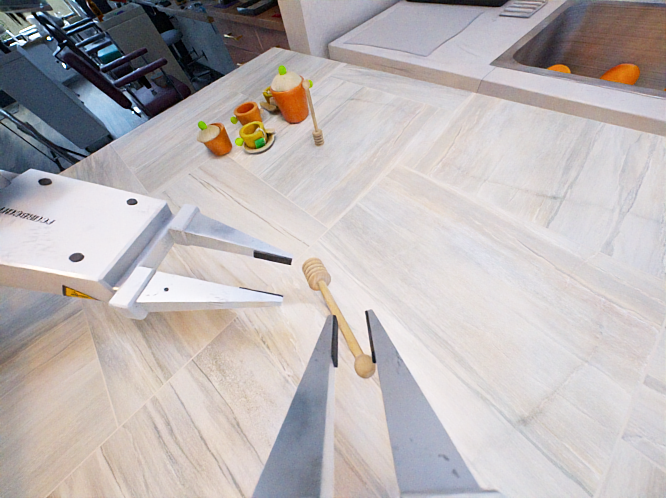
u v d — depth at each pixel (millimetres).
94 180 512
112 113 3069
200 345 276
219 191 417
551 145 339
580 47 624
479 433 195
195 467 216
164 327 297
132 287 132
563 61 662
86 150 2562
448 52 568
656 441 175
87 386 274
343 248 311
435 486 61
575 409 192
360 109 473
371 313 135
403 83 495
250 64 699
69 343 309
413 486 62
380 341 113
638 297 224
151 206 158
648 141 314
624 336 211
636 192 279
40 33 3632
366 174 374
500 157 344
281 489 66
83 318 326
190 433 231
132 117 2888
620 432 181
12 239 122
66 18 4029
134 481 219
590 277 241
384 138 413
